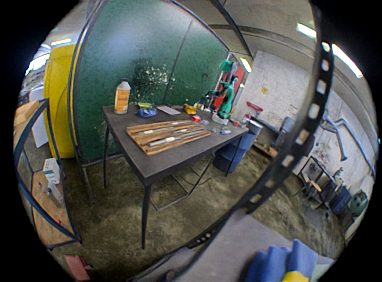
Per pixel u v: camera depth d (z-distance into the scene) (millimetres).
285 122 2349
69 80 309
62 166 549
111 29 319
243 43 2388
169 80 984
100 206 658
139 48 581
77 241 237
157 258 510
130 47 526
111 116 451
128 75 664
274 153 2755
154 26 516
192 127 611
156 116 625
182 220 889
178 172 1429
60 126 590
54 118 487
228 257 90
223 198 1272
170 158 357
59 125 575
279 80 2556
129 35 450
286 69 2283
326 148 1918
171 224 820
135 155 309
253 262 79
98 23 208
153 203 927
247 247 105
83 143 613
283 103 2682
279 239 114
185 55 919
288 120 2275
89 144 666
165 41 681
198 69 1165
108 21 251
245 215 159
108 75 541
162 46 698
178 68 969
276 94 2751
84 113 531
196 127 613
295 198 1614
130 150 318
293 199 1572
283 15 577
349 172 1088
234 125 1036
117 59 518
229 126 992
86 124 581
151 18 443
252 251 98
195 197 1174
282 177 123
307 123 92
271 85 2769
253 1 621
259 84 2998
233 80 784
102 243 405
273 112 2953
